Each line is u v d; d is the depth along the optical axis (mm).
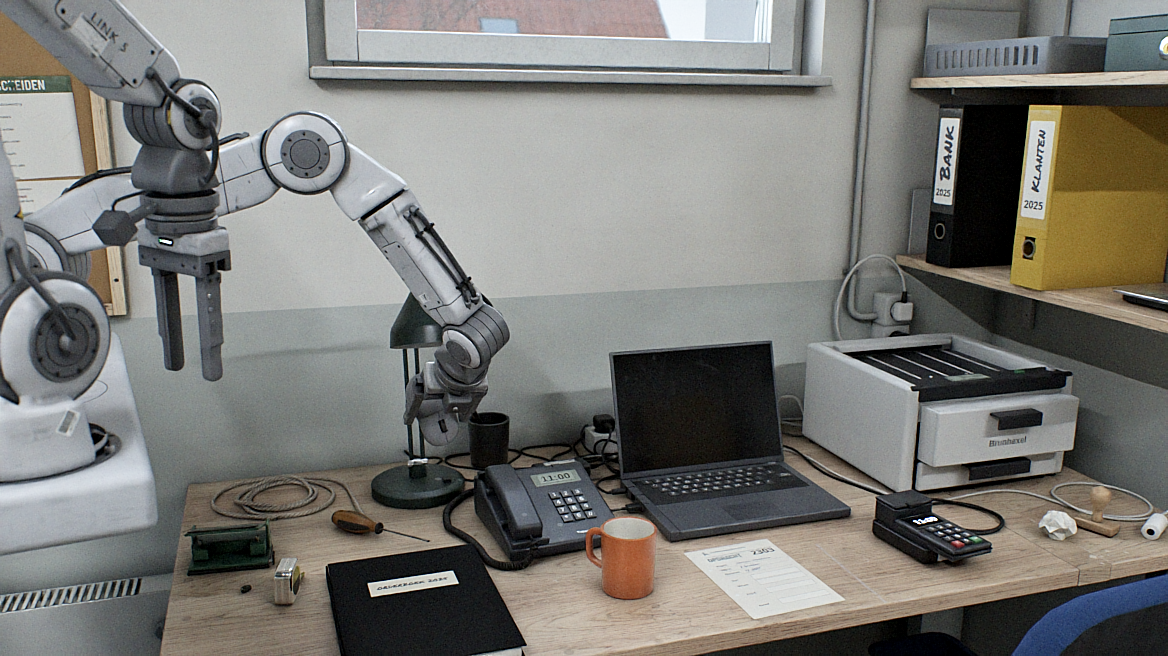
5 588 1703
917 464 1713
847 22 1971
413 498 1655
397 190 1124
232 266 1703
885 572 1452
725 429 1814
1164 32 1519
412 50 1768
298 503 1663
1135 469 1914
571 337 1934
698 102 1908
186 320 1699
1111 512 1674
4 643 1637
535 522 1475
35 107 1542
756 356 1847
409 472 1722
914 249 2128
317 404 1804
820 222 2055
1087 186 1702
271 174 1086
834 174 2040
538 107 1811
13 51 1518
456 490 1697
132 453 798
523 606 1345
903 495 1573
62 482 737
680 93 1892
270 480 1749
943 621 2417
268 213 1702
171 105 856
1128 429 1924
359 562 1420
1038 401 1719
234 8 1614
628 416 1758
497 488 1537
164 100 854
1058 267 1721
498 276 1859
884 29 2001
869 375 1781
